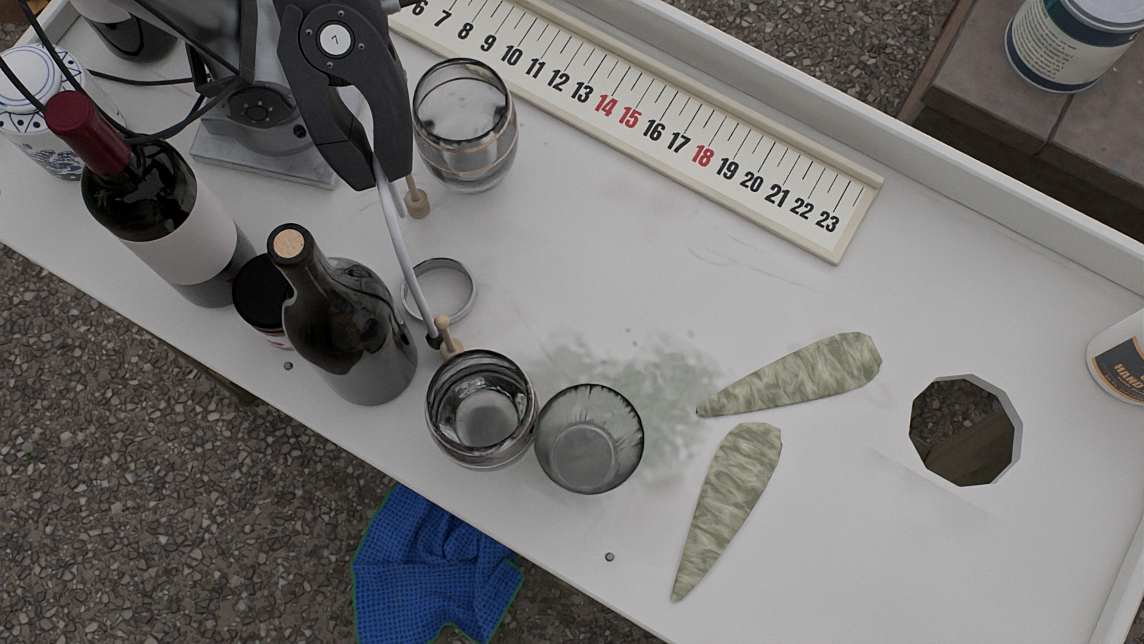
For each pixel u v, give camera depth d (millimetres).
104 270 965
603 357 944
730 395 931
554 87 1010
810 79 955
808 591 887
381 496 1801
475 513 905
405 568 1742
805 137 981
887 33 2055
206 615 1745
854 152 1001
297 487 1805
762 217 973
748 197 979
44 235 975
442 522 1756
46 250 971
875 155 989
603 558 894
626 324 952
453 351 916
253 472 1812
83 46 1030
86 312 1891
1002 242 976
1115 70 1116
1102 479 914
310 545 1777
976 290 962
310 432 1831
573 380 938
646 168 995
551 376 939
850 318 955
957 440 1470
